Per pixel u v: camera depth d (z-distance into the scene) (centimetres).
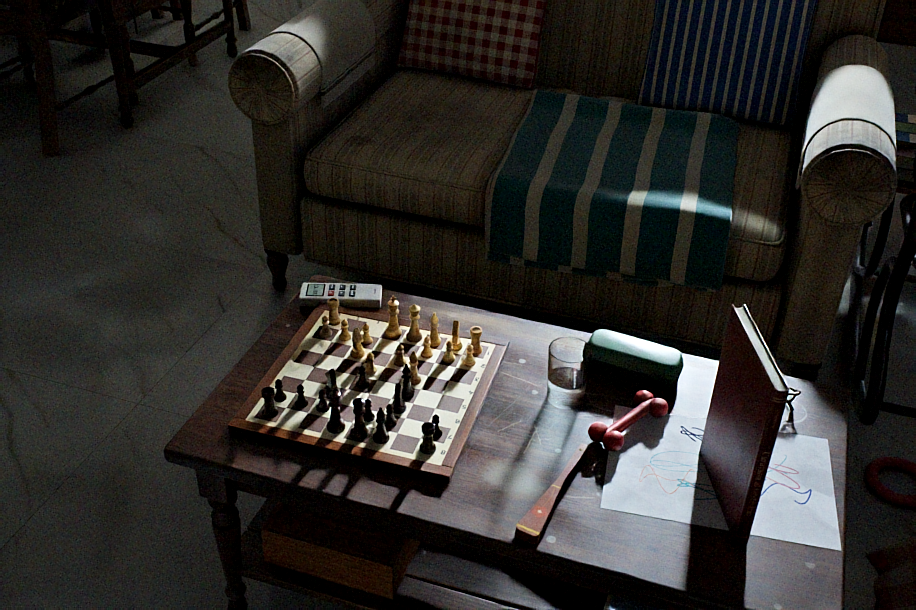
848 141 196.9
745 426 137.1
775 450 158.5
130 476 208.7
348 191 237.1
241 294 264.8
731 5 249.0
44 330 249.3
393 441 155.9
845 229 205.3
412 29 275.3
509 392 168.5
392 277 248.3
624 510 146.9
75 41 355.1
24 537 194.3
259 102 232.8
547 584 171.8
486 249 227.7
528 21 265.0
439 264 241.8
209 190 311.1
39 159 324.9
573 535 142.7
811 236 208.6
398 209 235.8
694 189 223.1
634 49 272.7
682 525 144.9
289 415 160.2
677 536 143.1
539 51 281.3
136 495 204.3
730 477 143.4
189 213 299.1
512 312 261.7
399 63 280.4
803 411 166.6
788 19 247.2
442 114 255.3
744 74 250.9
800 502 149.3
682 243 212.1
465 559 175.8
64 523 197.6
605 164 232.0
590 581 146.0
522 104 261.2
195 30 389.7
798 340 222.0
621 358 170.2
